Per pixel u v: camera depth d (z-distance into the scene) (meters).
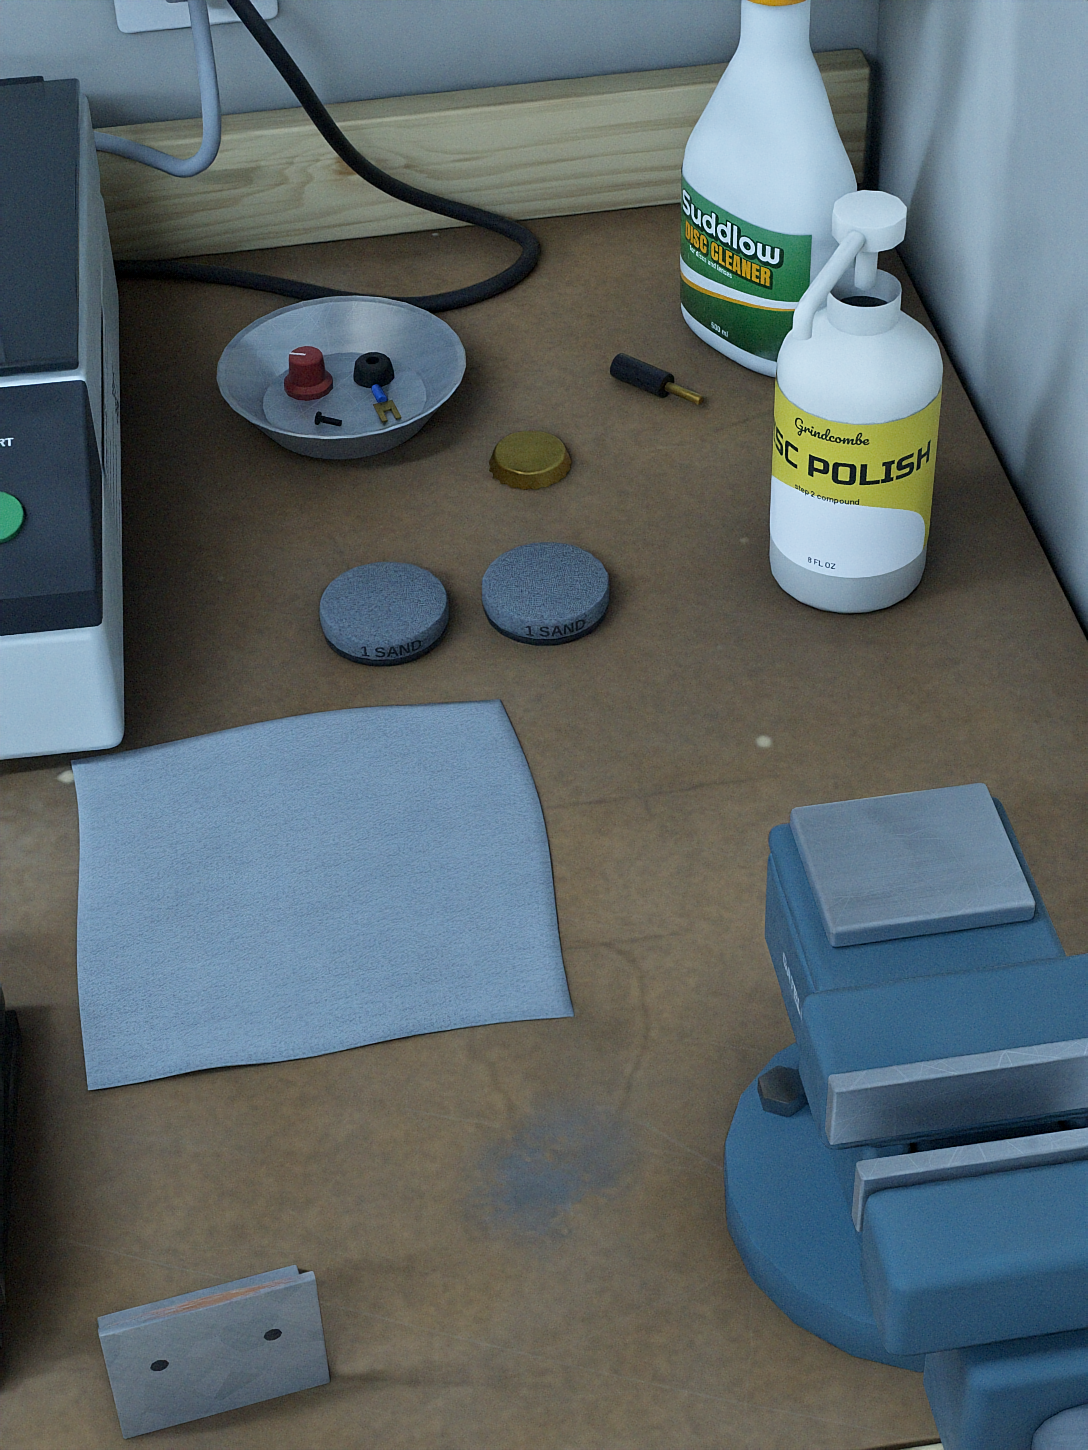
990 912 0.745
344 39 1.167
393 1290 0.778
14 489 0.912
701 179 1.085
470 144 1.184
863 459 0.949
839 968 0.740
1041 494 1.049
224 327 1.158
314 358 1.101
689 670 0.980
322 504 1.062
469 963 0.873
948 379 1.113
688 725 0.958
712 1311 0.770
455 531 1.046
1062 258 0.986
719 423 1.095
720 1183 0.804
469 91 1.185
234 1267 0.786
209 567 1.034
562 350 1.137
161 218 1.184
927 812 0.774
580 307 1.162
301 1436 0.743
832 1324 0.753
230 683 0.982
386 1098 0.833
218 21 1.146
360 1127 0.824
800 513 0.976
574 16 1.177
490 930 0.884
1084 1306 0.639
